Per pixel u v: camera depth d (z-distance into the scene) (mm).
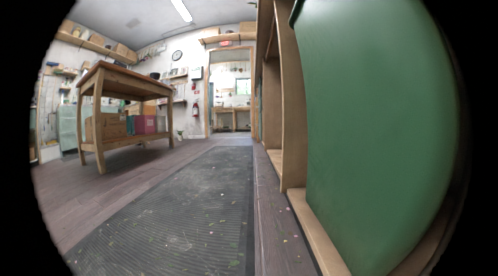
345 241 120
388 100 73
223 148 1641
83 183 334
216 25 2429
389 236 53
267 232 329
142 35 1941
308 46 215
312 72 226
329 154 196
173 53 2505
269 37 612
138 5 943
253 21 2368
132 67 2552
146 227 273
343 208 144
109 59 1604
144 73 2595
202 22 2218
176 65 2586
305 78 265
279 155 801
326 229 180
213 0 1551
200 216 389
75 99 882
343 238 126
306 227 210
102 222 195
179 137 2511
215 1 1590
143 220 299
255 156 1249
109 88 844
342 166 158
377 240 66
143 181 596
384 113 81
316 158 247
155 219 324
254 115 2744
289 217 391
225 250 256
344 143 154
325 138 208
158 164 933
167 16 1661
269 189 606
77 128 487
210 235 306
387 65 62
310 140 275
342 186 155
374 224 79
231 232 326
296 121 356
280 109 956
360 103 115
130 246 175
